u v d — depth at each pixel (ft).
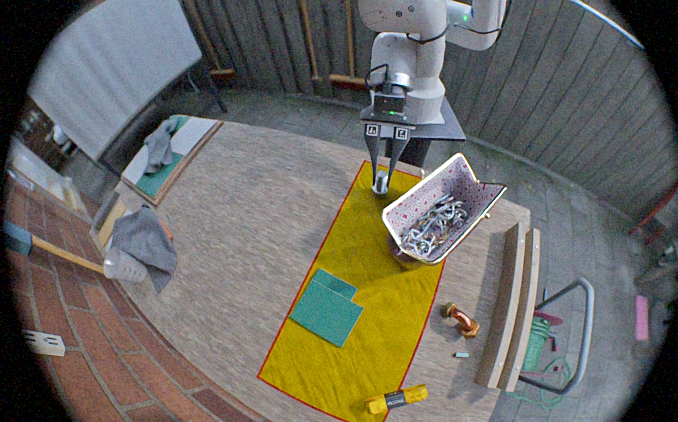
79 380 0.299
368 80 5.103
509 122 4.304
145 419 0.398
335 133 5.712
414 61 0.944
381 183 1.298
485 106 4.322
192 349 1.038
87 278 0.900
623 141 2.552
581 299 3.156
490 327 1.009
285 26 4.491
